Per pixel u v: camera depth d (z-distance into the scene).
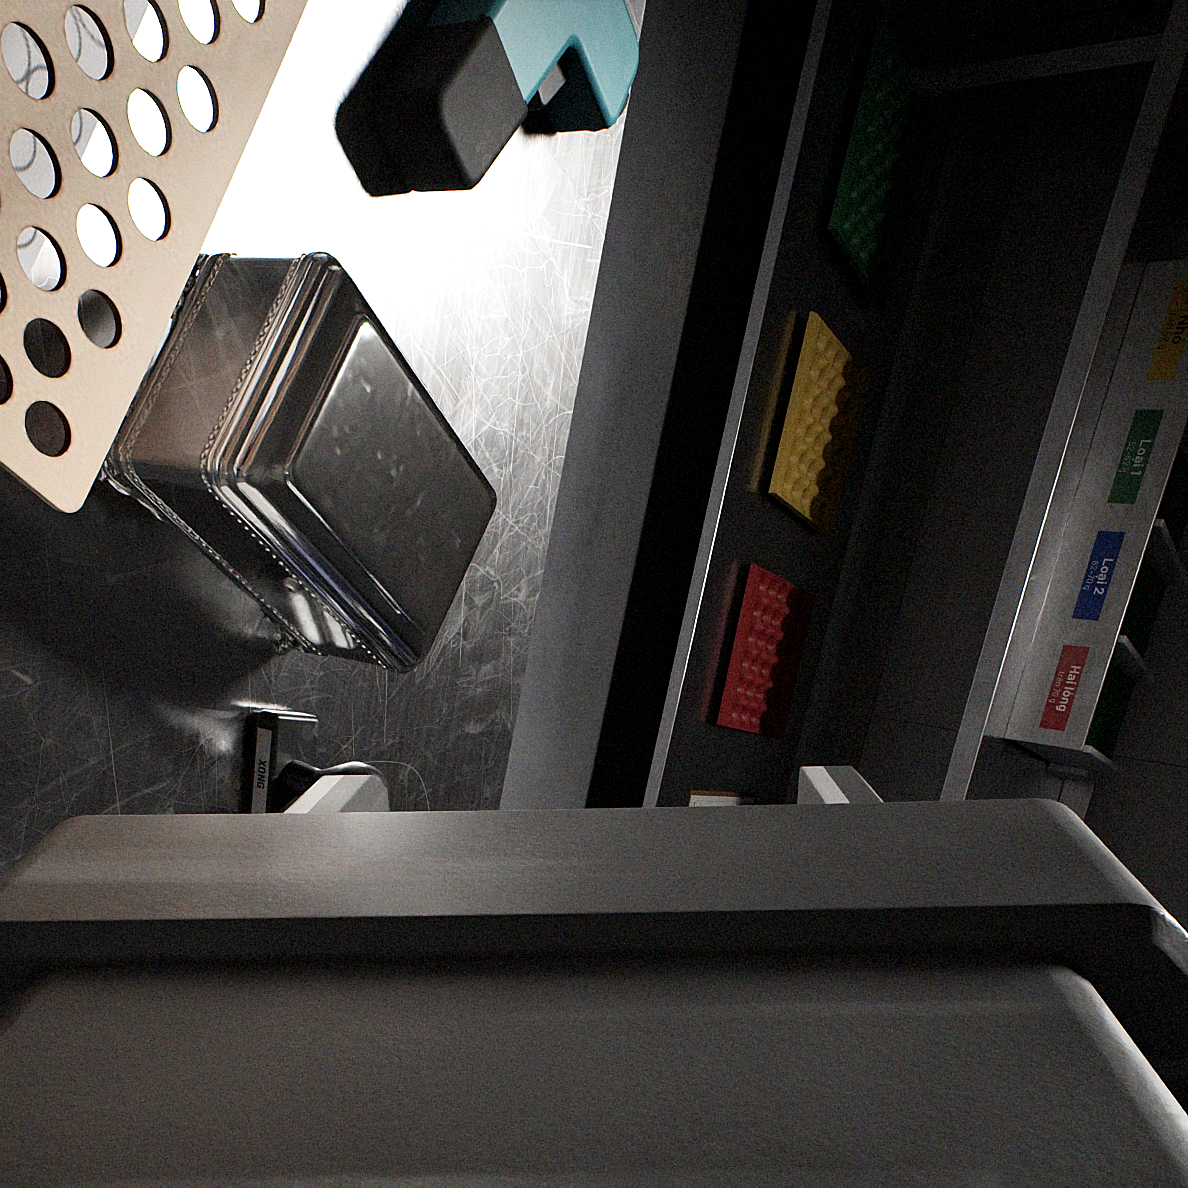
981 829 0.099
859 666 2.719
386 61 0.552
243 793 0.592
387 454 0.479
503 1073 0.073
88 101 0.329
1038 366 2.496
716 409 2.410
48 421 0.467
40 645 0.487
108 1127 0.069
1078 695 1.889
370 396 0.464
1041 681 1.917
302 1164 0.066
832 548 2.541
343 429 0.458
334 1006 0.081
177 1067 0.075
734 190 2.255
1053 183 2.469
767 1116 0.069
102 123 0.335
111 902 0.090
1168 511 2.052
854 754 2.737
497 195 0.627
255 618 0.570
